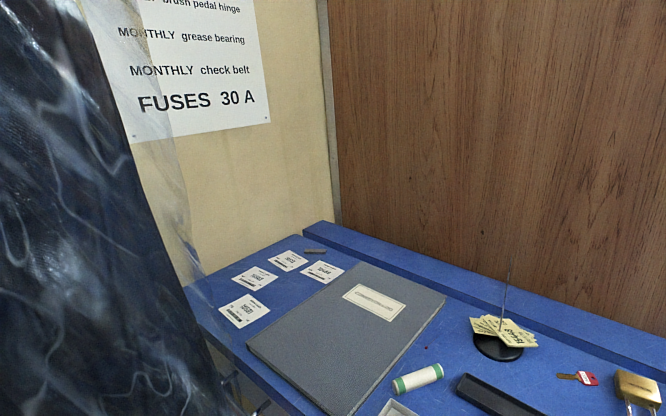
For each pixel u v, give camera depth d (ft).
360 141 2.712
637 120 1.593
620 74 1.575
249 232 2.497
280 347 1.609
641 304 1.841
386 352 1.570
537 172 1.949
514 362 1.569
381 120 2.514
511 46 1.818
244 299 2.035
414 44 2.156
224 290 2.125
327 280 2.199
